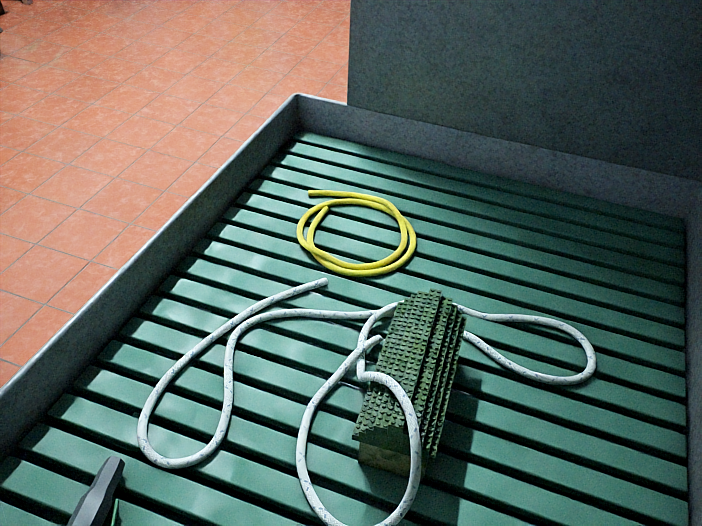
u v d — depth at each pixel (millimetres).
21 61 2934
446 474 773
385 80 1225
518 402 856
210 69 2964
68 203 2184
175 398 838
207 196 1075
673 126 1090
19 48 3030
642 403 863
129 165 2366
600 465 797
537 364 905
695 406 849
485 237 1110
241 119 2645
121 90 2780
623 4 1003
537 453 800
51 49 3039
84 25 3255
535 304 994
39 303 1838
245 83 2878
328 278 1018
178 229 1015
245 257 1047
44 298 1854
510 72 1130
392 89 1231
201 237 1093
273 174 1225
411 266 1047
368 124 1299
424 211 1158
